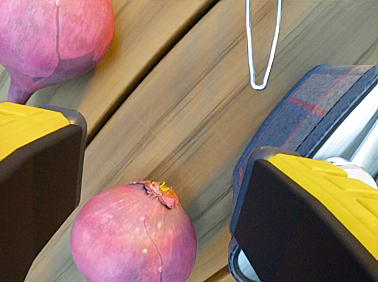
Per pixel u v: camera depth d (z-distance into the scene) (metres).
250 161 0.065
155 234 0.142
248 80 0.174
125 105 0.187
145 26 0.174
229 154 0.186
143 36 0.175
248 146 0.177
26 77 0.135
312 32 0.162
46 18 0.114
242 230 0.062
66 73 0.139
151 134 0.190
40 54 0.122
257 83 0.174
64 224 0.217
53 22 0.117
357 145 0.083
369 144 0.076
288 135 0.115
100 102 0.189
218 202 0.195
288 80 0.171
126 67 0.181
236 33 0.168
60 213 0.052
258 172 0.060
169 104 0.183
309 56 0.165
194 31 0.171
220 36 0.170
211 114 0.182
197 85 0.179
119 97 0.189
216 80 0.176
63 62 0.131
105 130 0.193
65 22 0.120
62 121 0.054
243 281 0.099
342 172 0.058
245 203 0.063
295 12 0.160
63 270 0.230
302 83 0.159
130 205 0.147
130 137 0.192
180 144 0.189
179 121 0.185
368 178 0.069
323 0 0.155
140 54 0.178
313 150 0.085
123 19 0.174
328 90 0.108
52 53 0.124
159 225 0.145
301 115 0.117
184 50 0.174
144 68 0.183
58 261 0.228
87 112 0.192
